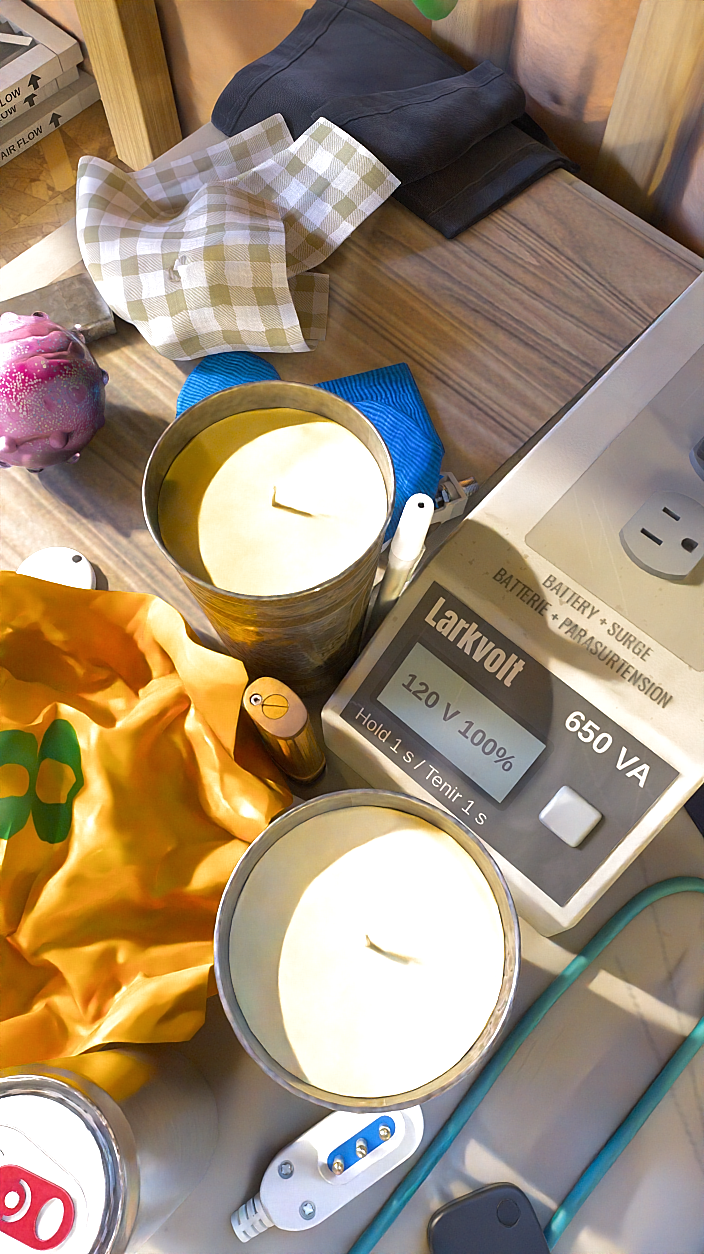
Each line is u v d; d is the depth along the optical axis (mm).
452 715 339
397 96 535
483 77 546
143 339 489
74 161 901
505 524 343
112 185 496
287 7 660
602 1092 352
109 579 435
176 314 457
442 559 337
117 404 473
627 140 538
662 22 474
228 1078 355
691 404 362
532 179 527
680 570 329
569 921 330
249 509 309
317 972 255
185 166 535
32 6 919
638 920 376
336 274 505
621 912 373
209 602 305
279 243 463
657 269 505
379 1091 243
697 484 348
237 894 261
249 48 719
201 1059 357
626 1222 336
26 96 880
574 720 321
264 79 548
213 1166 343
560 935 374
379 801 268
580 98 559
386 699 349
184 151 545
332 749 397
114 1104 227
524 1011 363
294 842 269
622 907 378
